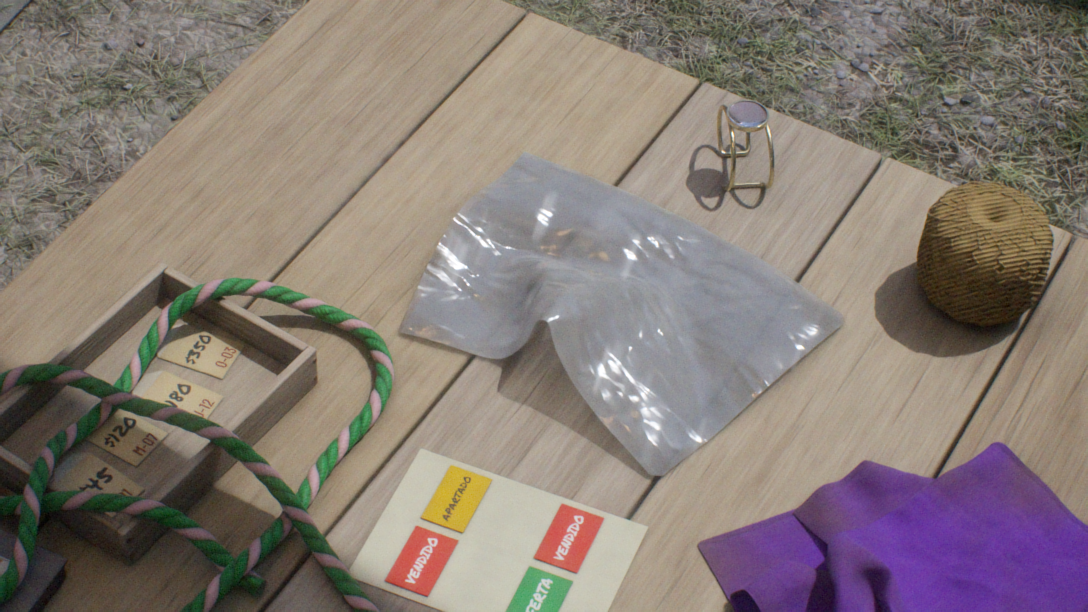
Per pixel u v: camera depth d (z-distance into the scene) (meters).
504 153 1.433
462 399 1.284
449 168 1.420
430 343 1.314
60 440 1.208
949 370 1.317
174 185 1.399
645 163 1.432
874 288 1.362
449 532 1.215
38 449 1.233
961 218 1.305
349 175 1.412
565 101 1.471
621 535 1.219
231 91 1.464
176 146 1.424
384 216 1.387
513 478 1.245
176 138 1.430
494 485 1.240
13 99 2.794
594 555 1.208
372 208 1.392
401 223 1.383
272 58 1.489
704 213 1.402
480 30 1.519
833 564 1.170
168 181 1.401
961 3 3.017
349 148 1.430
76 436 1.222
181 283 1.300
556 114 1.461
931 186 1.429
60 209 2.657
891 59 2.924
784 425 1.281
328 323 1.321
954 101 2.862
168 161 1.414
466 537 1.213
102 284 1.336
